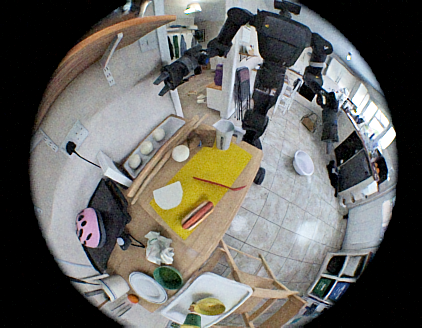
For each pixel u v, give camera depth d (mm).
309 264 593
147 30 78
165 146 420
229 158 440
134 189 346
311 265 572
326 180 1151
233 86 1160
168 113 610
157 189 375
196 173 410
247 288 191
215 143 475
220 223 331
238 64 932
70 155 150
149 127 537
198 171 414
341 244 534
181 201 361
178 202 356
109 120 292
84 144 213
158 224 336
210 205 319
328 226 802
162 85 440
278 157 1334
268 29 135
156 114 531
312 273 484
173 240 312
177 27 948
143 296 136
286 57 235
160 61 320
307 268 568
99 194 305
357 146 665
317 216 916
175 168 423
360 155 569
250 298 254
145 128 514
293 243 810
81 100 119
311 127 1553
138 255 262
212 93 1501
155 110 508
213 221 335
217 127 397
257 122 708
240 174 413
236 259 796
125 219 269
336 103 184
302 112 2004
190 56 269
